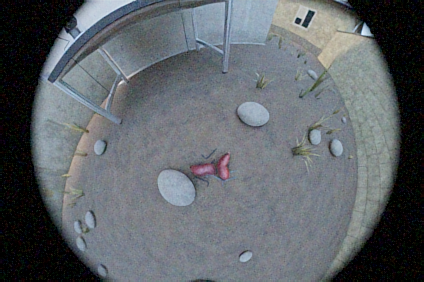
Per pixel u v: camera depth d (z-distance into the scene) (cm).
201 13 66.9
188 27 82.5
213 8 62.8
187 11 58.1
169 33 79.4
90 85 50.4
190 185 43.0
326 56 157.1
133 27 44.2
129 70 92.9
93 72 45.7
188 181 44.1
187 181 43.5
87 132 59.6
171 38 88.2
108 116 48.4
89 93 53.9
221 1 24.1
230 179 50.1
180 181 41.4
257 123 56.6
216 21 85.3
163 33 75.1
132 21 29.5
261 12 73.2
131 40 57.5
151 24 54.5
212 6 59.4
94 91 60.6
